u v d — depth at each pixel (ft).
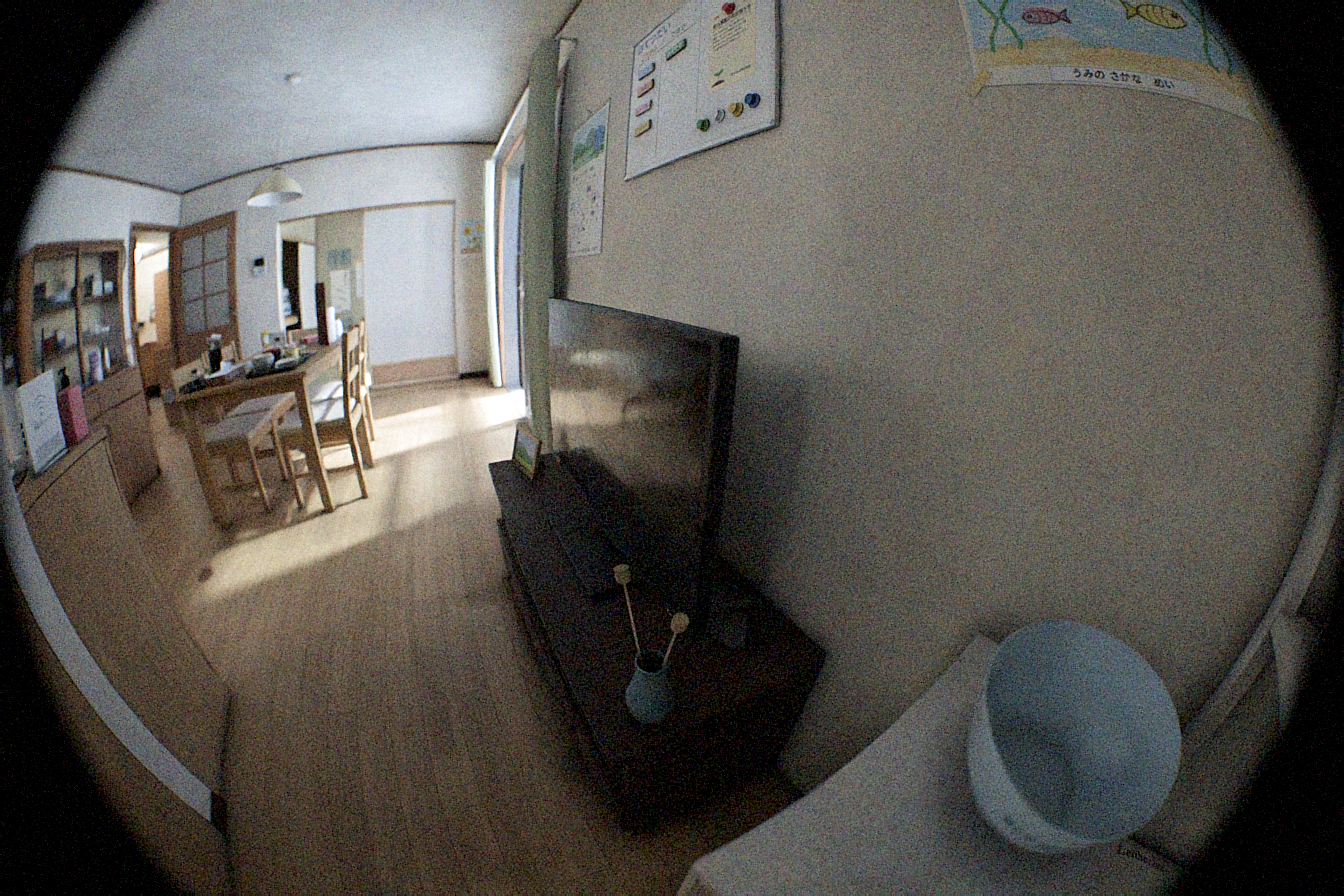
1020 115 0.873
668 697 1.688
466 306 13.086
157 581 1.484
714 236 2.625
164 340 10.437
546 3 4.199
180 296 6.652
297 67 3.526
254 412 5.622
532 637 3.494
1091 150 0.691
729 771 2.284
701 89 2.371
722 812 2.328
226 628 2.728
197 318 7.379
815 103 1.675
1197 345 0.537
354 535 5.109
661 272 3.294
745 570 2.851
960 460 1.444
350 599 3.932
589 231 4.572
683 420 1.764
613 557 2.936
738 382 2.656
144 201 3.491
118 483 1.175
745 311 2.490
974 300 1.288
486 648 3.747
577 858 1.874
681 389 1.744
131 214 3.057
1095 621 0.895
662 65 2.710
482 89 7.240
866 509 1.903
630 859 1.916
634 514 2.388
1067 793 0.513
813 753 2.333
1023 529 1.206
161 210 4.552
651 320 1.900
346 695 2.720
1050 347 1.053
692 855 1.969
